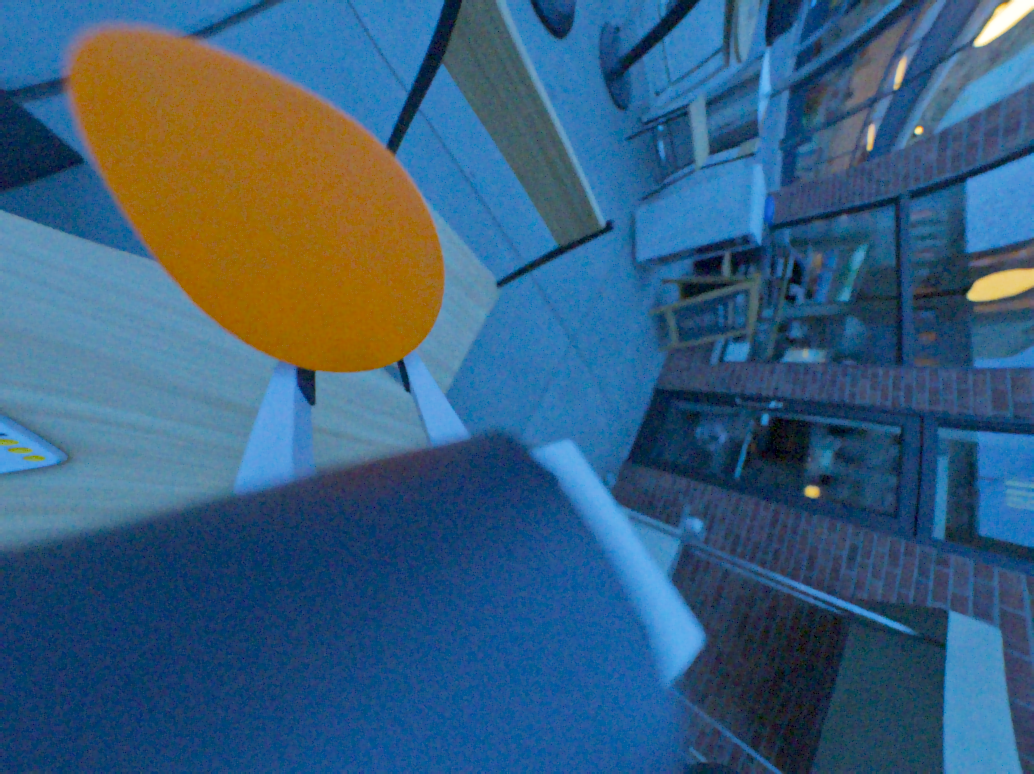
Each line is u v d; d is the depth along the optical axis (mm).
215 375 192
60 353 137
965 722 618
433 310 76
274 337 60
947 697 645
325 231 52
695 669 1580
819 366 1946
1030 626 944
